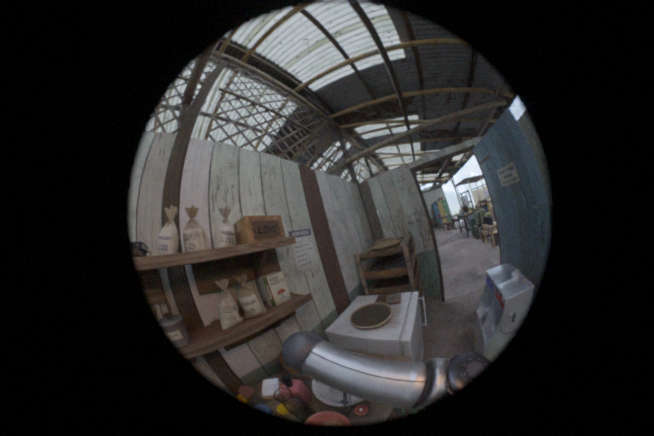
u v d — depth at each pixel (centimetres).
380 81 147.4
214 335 24.4
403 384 8.1
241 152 73.2
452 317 112.8
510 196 79.1
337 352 15.8
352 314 87.7
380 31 63.4
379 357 45.6
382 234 207.4
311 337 18.8
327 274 108.3
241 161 72.4
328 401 20.5
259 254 53.5
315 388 27.4
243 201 69.0
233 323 32.8
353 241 159.8
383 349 55.4
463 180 691.4
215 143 57.5
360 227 186.7
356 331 70.2
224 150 62.7
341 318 90.2
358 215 193.7
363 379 10.5
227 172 63.2
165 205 30.9
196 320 28.0
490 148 90.2
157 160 26.2
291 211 98.3
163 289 20.7
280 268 73.2
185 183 41.1
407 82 139.8
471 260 221.0
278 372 39.9
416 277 127.7
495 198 109.1
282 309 46.3
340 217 152.0
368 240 196.3
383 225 206.4
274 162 96.2
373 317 76.5
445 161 367.2
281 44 75.6
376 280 160.6
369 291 138.9
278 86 129.6
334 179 167.1
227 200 60.6
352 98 191.2
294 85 153.2
